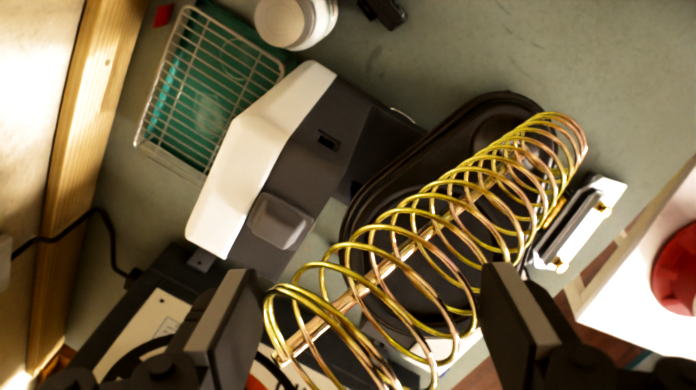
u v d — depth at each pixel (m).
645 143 0.456
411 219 0.168
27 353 0.690
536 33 0.426
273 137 0.286
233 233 0.325
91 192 0.597
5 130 0.379
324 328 0.149
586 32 0.417
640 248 0.692
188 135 0.539
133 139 0.504
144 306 0.511
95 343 0.445
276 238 0.305
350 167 0.478
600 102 0.446
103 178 0.593
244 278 0.116
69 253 0.626
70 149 0.480
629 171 0.474
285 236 0.303
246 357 0.112
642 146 0.459
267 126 0.286
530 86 0.451
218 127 0.528
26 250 0.532
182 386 0.079
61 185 0.502
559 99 0.452
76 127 0.468
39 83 0.393
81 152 0.510
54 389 0.075
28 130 0.415
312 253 0.596
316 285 0.622
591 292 0.769
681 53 0.408
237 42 0.476
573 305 0.806
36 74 0.382
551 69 0.440
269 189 0.307
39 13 0.342
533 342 0.087
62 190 0.511
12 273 0.521
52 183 0.498
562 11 0.412
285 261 0.335
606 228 0.511
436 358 0.352
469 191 0.193
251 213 0.316
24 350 0.672
